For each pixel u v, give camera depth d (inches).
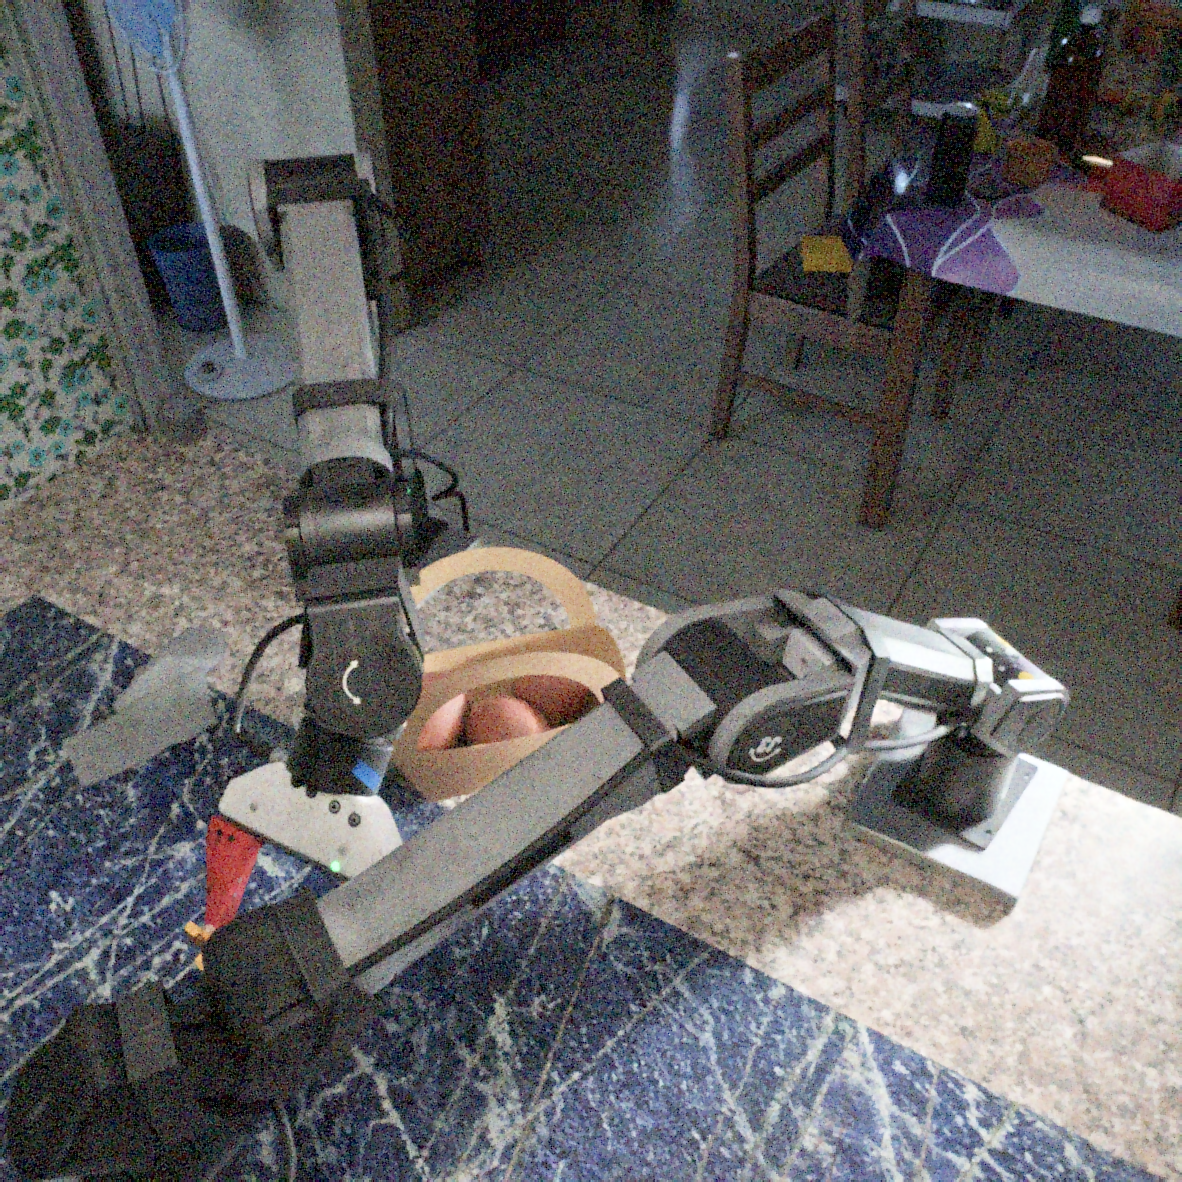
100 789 36.77
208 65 116.53
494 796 23.37
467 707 36.89
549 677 36.96
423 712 33.13
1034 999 31.25
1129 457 110.11
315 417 26.81
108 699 39.66
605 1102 29.23
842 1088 29.44
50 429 48.13
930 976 31.78
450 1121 28.90
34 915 33.38
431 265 131.34
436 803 36.25
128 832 35.52
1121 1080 29.59
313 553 25.11
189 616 42.79
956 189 81.25
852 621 25.53
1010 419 115.05
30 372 46.37
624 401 118.04
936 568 98.37
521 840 22.70
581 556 99.91
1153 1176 27.80
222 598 43.51
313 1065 22.26
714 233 146.85
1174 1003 31.13
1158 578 97.19
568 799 22.90
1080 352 124.50
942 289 98.65
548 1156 28.26
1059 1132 28.59
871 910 33.33
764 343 126.43
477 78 127.29
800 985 31.61
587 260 141.55
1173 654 90.52
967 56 174.55
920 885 33.94
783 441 112.53
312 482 27.35
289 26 108.40
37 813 36.09
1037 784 35.87
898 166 88.87
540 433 113.88
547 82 189.05
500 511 104.68
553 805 22.89
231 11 110.90
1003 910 33.30
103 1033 20.85
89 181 43.93
